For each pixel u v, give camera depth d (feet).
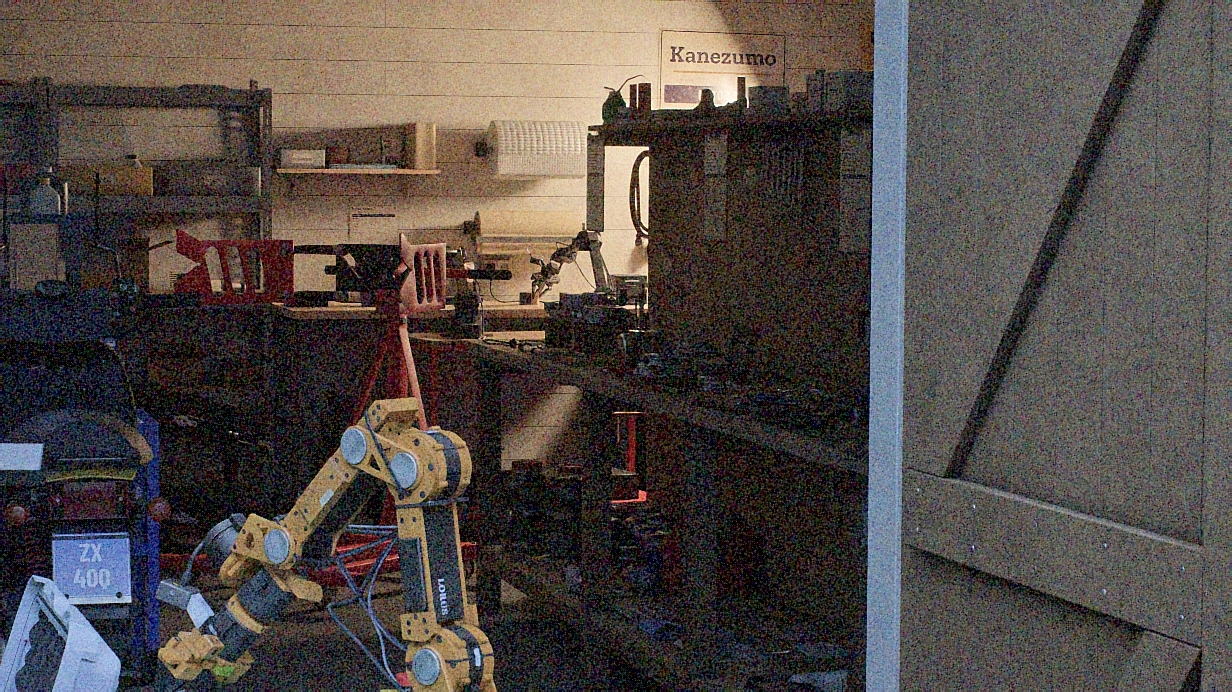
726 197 25.027
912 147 11.570
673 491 29.451
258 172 37.053
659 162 29.852
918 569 11.558
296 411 38.558
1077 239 10.051
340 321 36.304
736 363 24.521
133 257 36.792
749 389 23.313
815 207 24.884
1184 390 9.269
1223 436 8.880
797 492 25.454
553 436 39.558
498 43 38.981
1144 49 9.524
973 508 10.820
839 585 24.360
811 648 23.406
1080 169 9.938
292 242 32.172
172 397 33.457
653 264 30.125
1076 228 10.058
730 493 27.469
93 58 37.518
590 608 25.289
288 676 25.877
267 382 38.426
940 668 11.340
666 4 39.590
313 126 38.366
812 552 25.060
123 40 37.609
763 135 25.526
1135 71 9.591
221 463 38.330
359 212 38.605
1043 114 10.320
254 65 38.097
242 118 38.100
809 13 40.166
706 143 25.612
